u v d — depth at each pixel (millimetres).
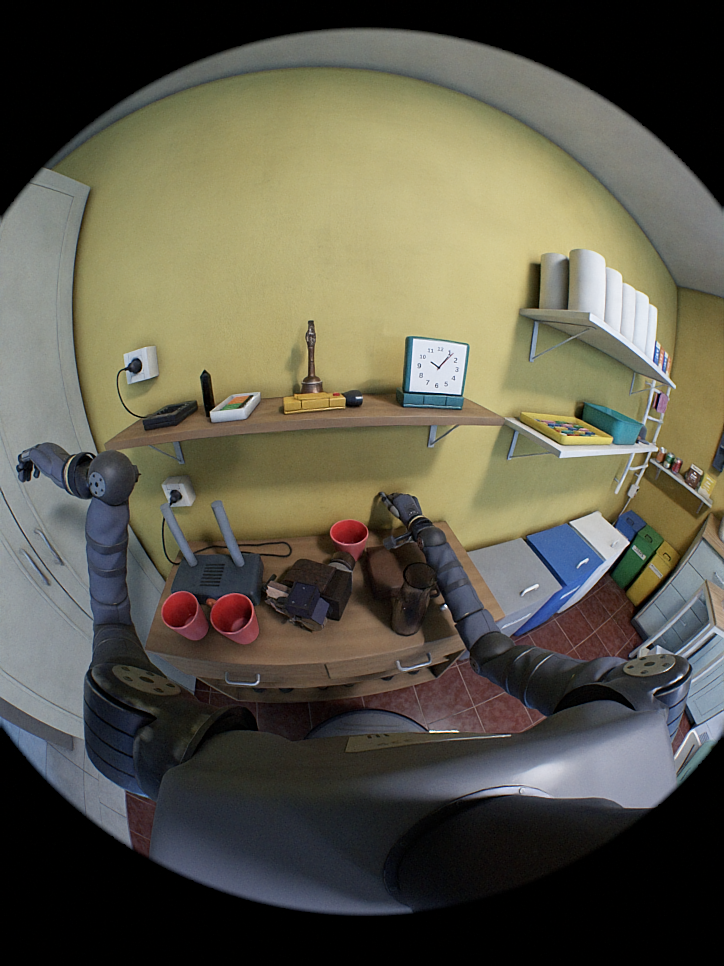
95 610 197
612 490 1220
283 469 687
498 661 296
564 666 184
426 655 572
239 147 196
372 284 491
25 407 187
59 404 310
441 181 341
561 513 1129
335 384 601
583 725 61
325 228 397
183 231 307
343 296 495
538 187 320
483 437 766
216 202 289
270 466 675
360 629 533
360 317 528
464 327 578
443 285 512
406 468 766
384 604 598
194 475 635
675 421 885
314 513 783
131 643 176
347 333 543
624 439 626
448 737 108
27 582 154
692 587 467
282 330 509
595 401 795
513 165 279
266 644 473
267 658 442
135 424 443
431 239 442
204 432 398
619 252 423
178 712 81
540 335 615
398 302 523
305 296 479
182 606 469
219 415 413
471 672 954
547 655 227
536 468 896
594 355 679
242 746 73
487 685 873
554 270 418
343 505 789
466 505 903
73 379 350
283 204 340
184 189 231
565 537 1034
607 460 1027
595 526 1084
